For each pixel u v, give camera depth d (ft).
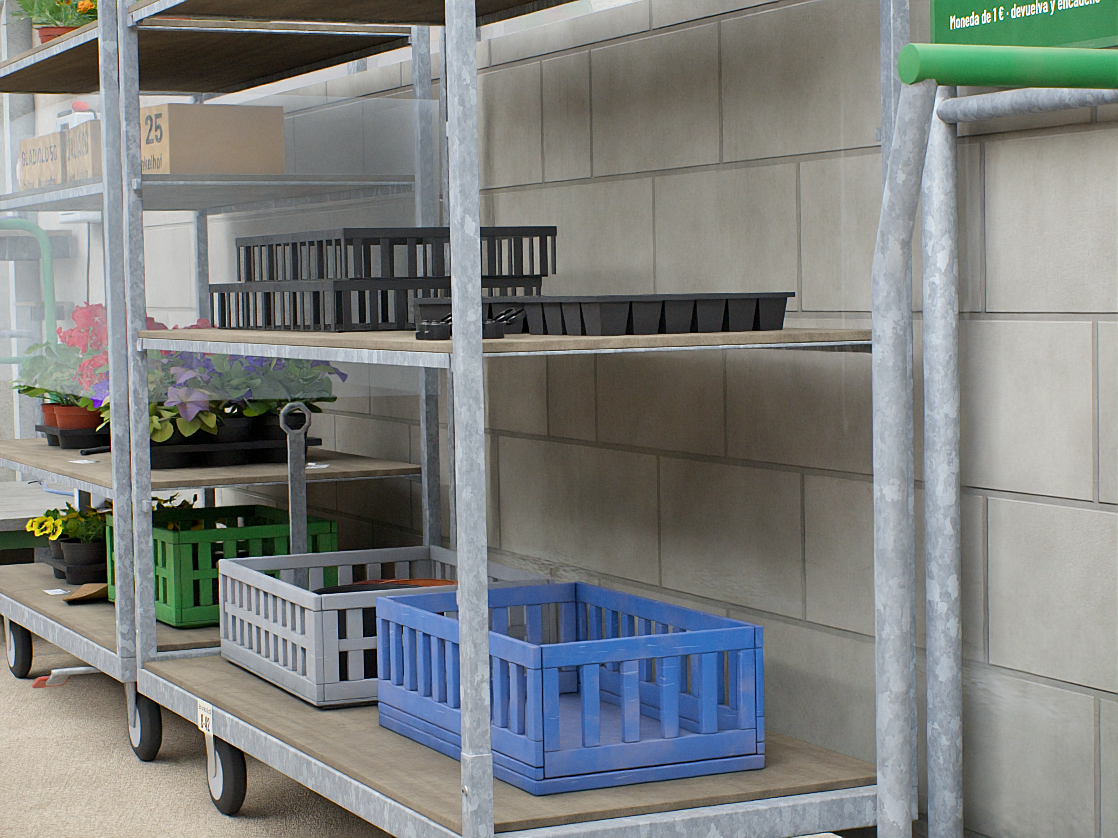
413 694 9.815
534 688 8.706
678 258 10.862
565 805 8.579
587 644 8.790
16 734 13.960
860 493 9.538
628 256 11.321
